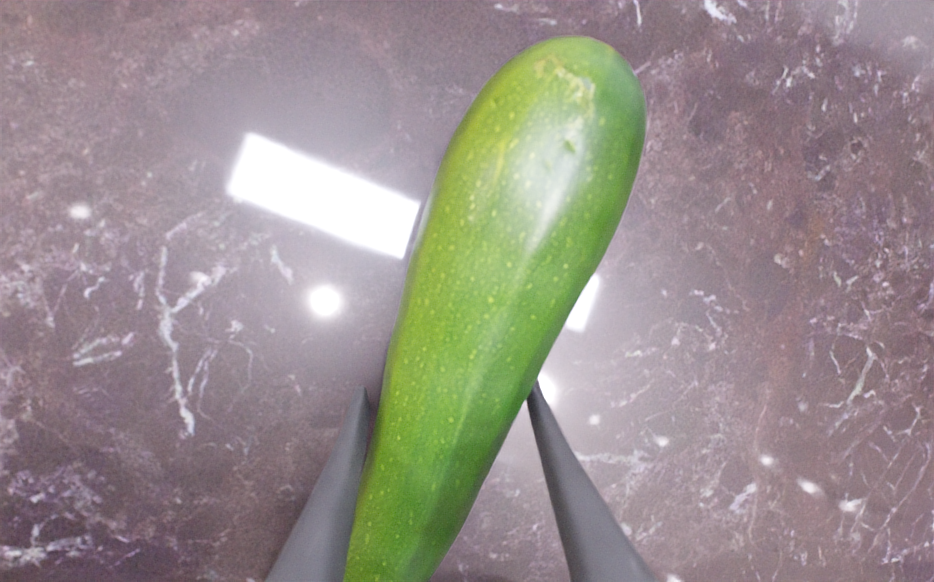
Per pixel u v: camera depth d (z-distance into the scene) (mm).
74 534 184
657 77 203
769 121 213
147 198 176
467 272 107
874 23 216
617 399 215
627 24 198
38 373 176
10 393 175
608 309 210
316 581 91
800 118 215
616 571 90
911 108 224
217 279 183
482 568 213
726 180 213
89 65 168
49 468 180
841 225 225
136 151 174
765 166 215
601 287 208
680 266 213
